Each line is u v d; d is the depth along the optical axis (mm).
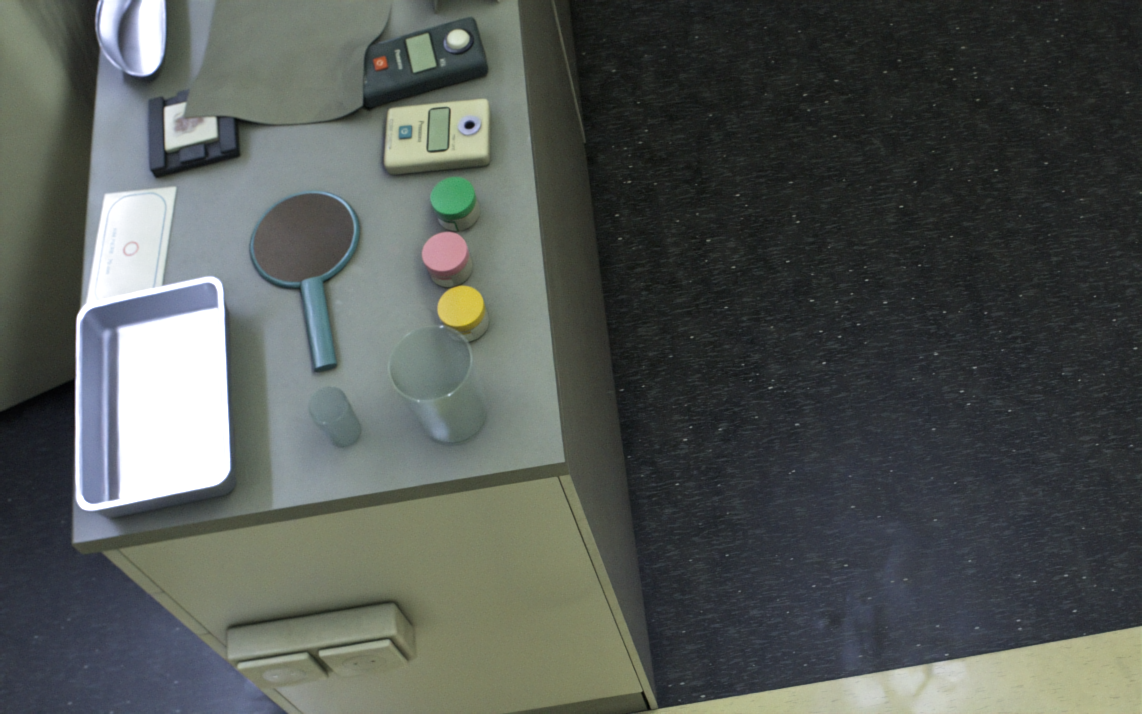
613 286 2572
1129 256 2595
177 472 1474
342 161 1621
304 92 1657
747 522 2406
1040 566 2377
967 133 2694
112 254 1576
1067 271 2583
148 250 1577
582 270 2140
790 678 2308
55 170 2063
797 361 2516
